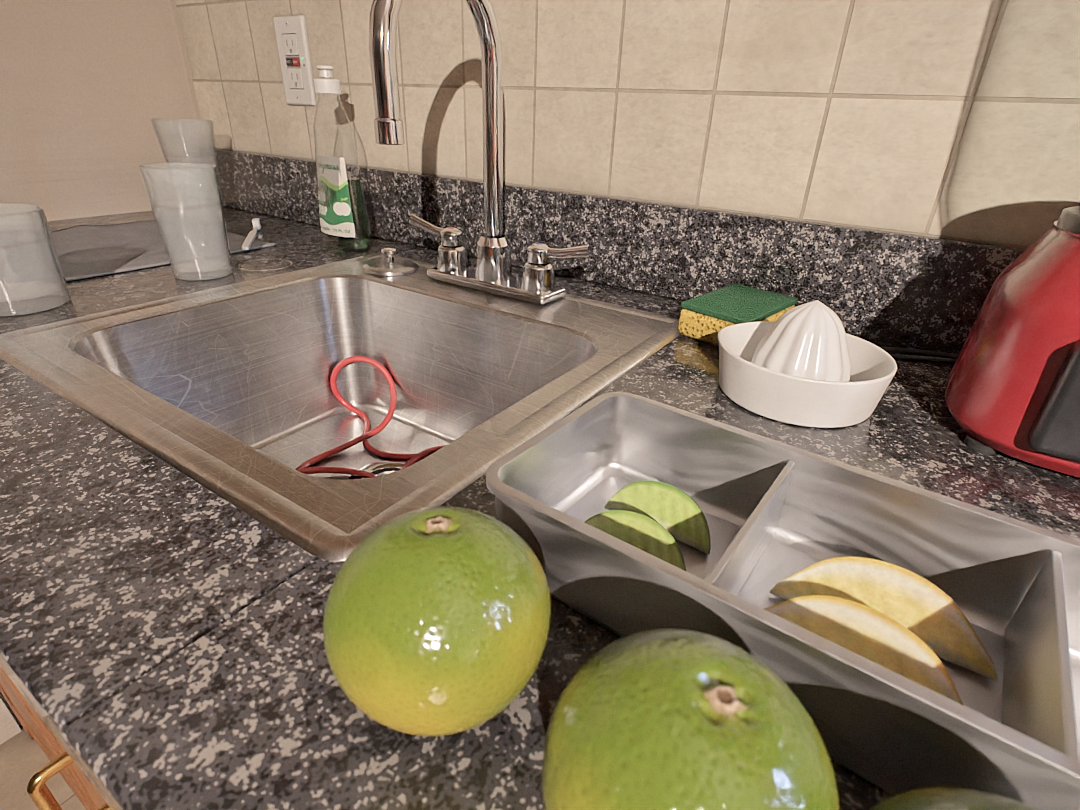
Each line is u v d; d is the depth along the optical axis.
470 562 0.171
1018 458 0.361
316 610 0.240
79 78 0.916
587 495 0.317
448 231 0.658
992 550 0.236
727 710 0.132
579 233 0.695
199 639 0.226
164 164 1.049
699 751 0.124
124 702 0.201
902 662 0.209
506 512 0.245
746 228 0.587
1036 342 0.336
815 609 0.227
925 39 0.467
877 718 0.173
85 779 0.625
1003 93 0.454
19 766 1.056
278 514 0.289
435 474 0.328
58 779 1.039
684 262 0.637
